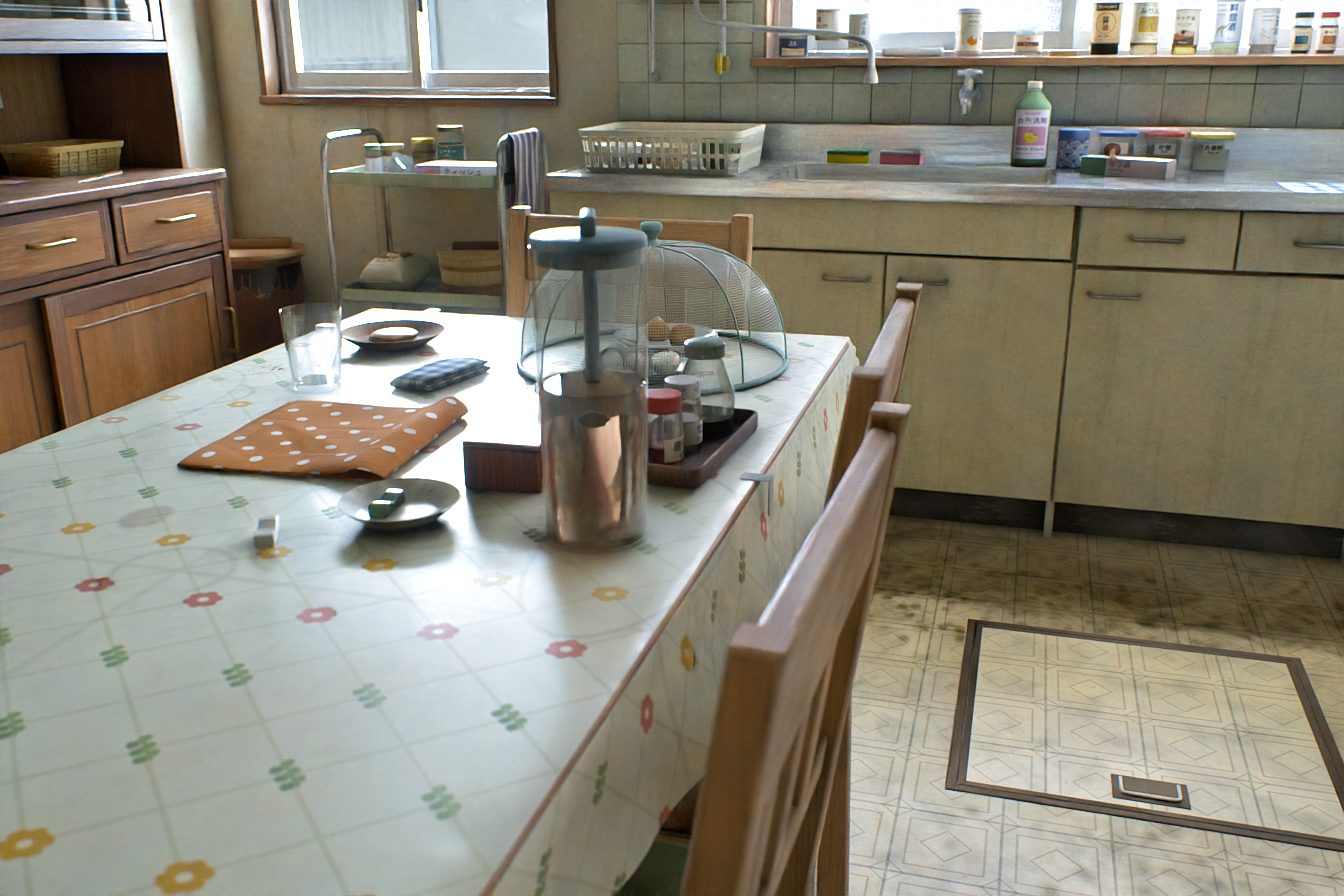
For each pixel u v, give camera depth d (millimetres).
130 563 951
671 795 843
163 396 1408
